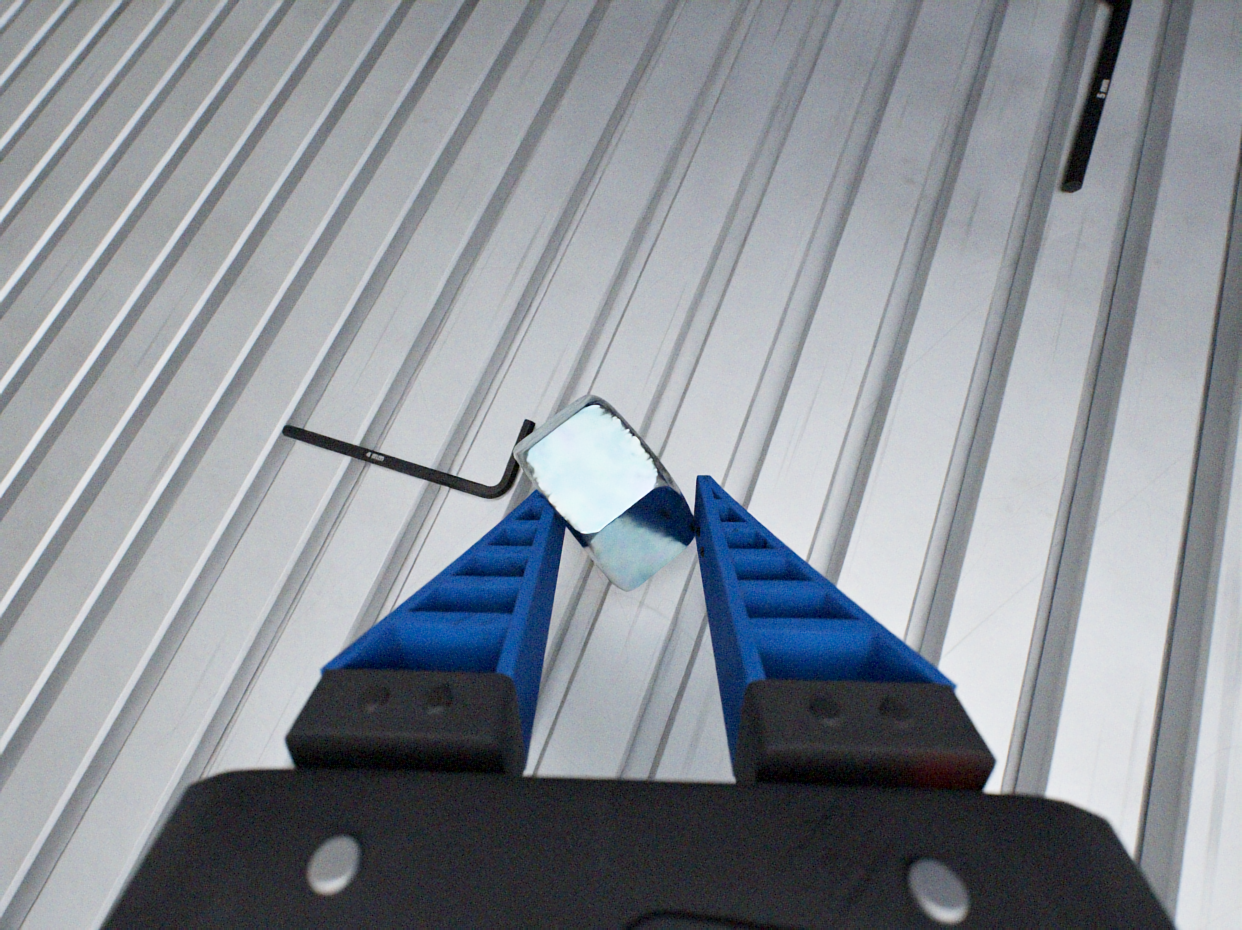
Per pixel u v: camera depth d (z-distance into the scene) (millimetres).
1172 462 170
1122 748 150
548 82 246
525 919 60
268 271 233
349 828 68
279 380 216
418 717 85
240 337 225
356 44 268
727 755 160
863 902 60
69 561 204
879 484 178
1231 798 144
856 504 178
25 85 288
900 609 166
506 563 125
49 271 248
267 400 214
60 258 249
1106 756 150
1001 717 155
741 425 189
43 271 248
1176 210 193
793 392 190
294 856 66
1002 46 223
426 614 106
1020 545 168
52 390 228
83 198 263
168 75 279
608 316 221
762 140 227
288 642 185
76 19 300
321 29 276
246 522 211
